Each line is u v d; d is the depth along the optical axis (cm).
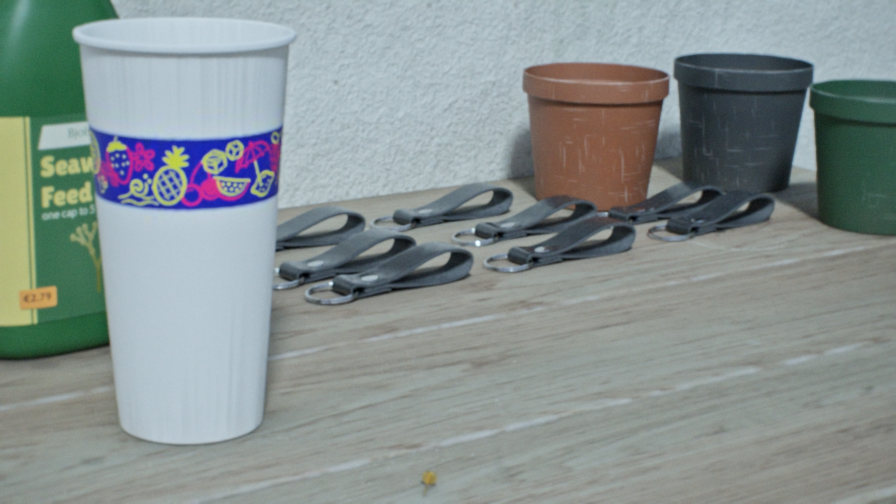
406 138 120.7
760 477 70.3
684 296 96.4
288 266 97.5
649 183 125.8
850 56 145.9
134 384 72.1
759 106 120.7
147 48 66.8
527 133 127.1
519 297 95.5
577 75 122.7
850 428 76.2
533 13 125.0
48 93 80.0
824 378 82.9
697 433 75.1
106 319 84.5
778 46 140.6
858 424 76.7
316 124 116.1
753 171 122.4
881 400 79.9
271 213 71.9
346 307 92.8
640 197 117.7
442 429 74.9
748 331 90.1
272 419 75.6
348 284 94.2
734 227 112.9
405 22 118.8
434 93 121.6
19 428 73.8
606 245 106.4
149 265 69.9
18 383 79.5
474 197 113.1
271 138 70.6
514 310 93.0
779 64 128.2
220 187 69.2
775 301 95.8
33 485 67.7
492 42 123.4
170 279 69.9
